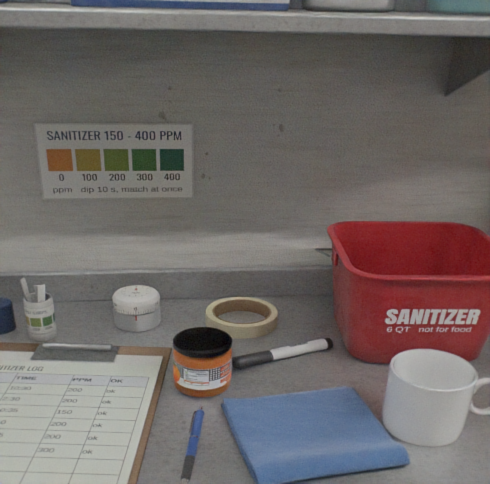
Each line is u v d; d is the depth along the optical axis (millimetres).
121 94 856
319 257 1011
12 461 644
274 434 687
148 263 985
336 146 924
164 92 861
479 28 647
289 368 826
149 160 900
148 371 802
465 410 675
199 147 903
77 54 826
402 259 957
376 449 654
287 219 973
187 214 951
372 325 801
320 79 874
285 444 671
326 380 802
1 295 967
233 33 833
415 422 674
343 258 802
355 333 823
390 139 927
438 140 936
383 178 956
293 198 957
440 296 776
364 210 979
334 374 815
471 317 795
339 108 897
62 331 901
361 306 792
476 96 909
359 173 948
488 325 811
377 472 649
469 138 939
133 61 837
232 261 998
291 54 854
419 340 815
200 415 716
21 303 978
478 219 1007
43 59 825
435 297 776
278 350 838
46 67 830
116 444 672
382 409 720
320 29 631
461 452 681
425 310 787
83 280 969
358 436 687
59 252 960
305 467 629
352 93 888
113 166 899
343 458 641
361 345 827
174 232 964
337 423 707
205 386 750
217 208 952
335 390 766
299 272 1002
